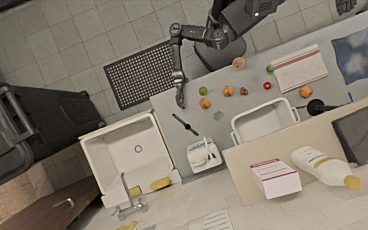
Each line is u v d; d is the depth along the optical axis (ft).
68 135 5.507
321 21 7.334
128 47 7.607
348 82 4.591
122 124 4.830
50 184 8.094
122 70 7.653
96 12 7.547
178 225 3.177
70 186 7.539
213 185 4.047
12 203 8.209
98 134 4.866
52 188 8.104
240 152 2.942
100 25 7.579
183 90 4.727
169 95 4.746
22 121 3.951
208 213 3.183
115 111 7.803
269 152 2.929
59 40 7.665
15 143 3.949
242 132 4.746
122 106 7.754
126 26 7.552
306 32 7.378
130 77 7.689
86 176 8.032
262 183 2.416
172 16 7.476
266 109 4.690
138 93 7.701
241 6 3.707
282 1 3.865
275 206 2.752
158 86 7.659
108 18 7.550
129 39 7.584
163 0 7.444
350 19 4.501
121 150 5.822
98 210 5.117
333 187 2.678
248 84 4.673
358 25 4.506
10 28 7.686
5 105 4.144
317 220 2.261
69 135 5.546
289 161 2.930
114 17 7.541
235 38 3.958
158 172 4.904
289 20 7.364
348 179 1.988
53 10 7.588
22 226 4.857
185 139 4.812
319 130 2.884
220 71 4.670
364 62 4.554
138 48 7.599
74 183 7.818
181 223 3.199
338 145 2.892
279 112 4.578
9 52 7.754
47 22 7.629
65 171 8.042
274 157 2.932
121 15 7.528
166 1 7.443
